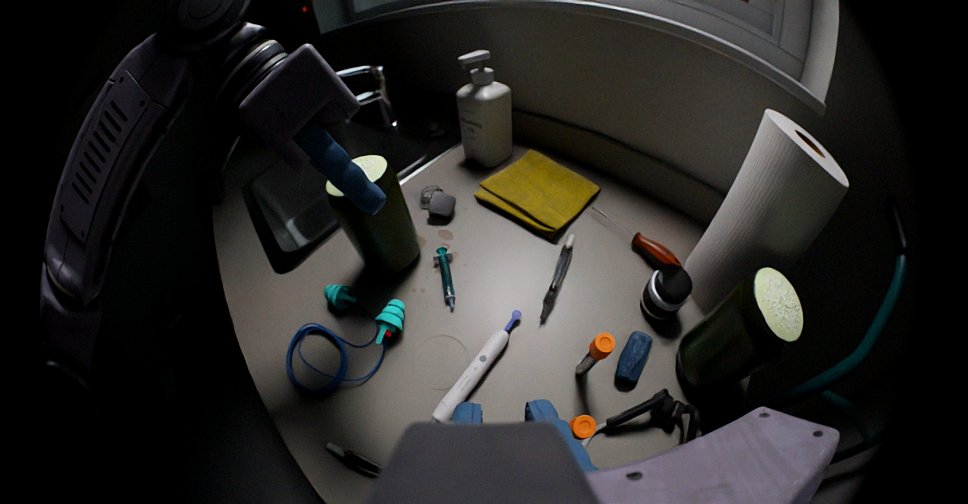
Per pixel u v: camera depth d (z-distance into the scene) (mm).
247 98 75
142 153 69
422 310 305
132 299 759
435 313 302
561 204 375
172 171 858
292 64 81
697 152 302
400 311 283
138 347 810
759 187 156
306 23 693
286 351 278
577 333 272
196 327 1108
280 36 900
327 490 179
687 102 268
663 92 285
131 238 701
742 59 163
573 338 269
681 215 361
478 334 283
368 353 276
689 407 182
